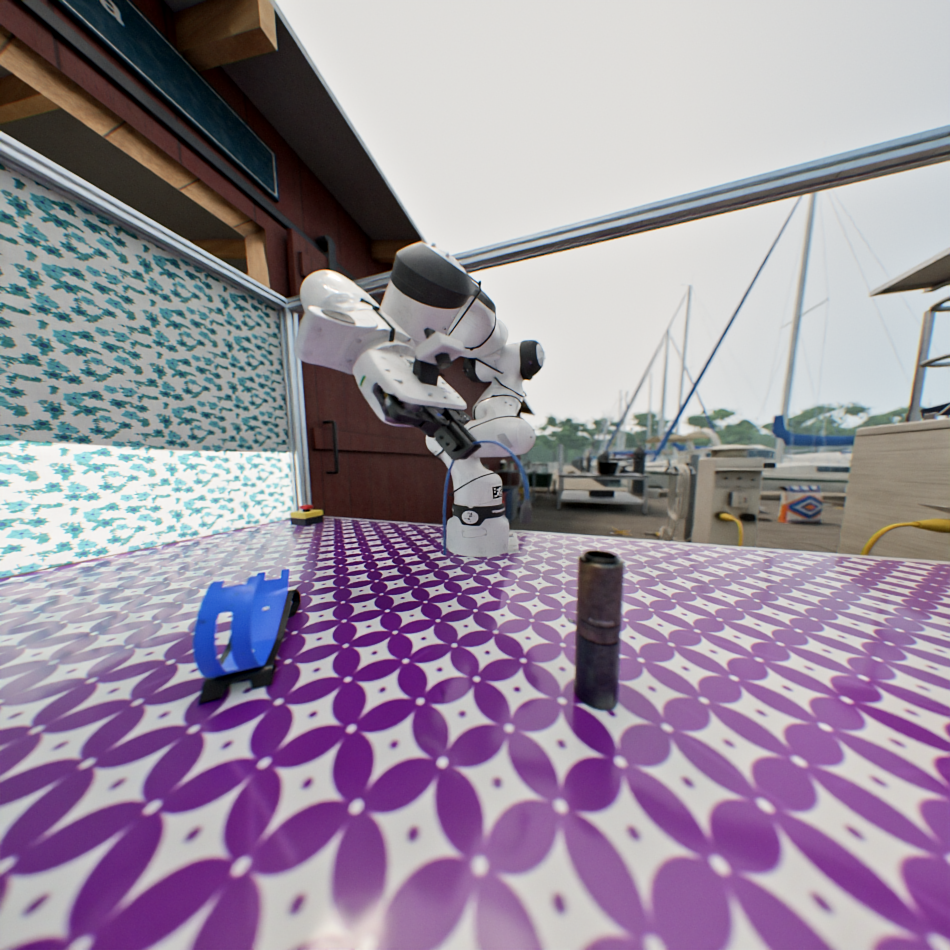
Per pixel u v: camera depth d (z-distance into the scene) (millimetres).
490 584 450
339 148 999
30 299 500
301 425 977
